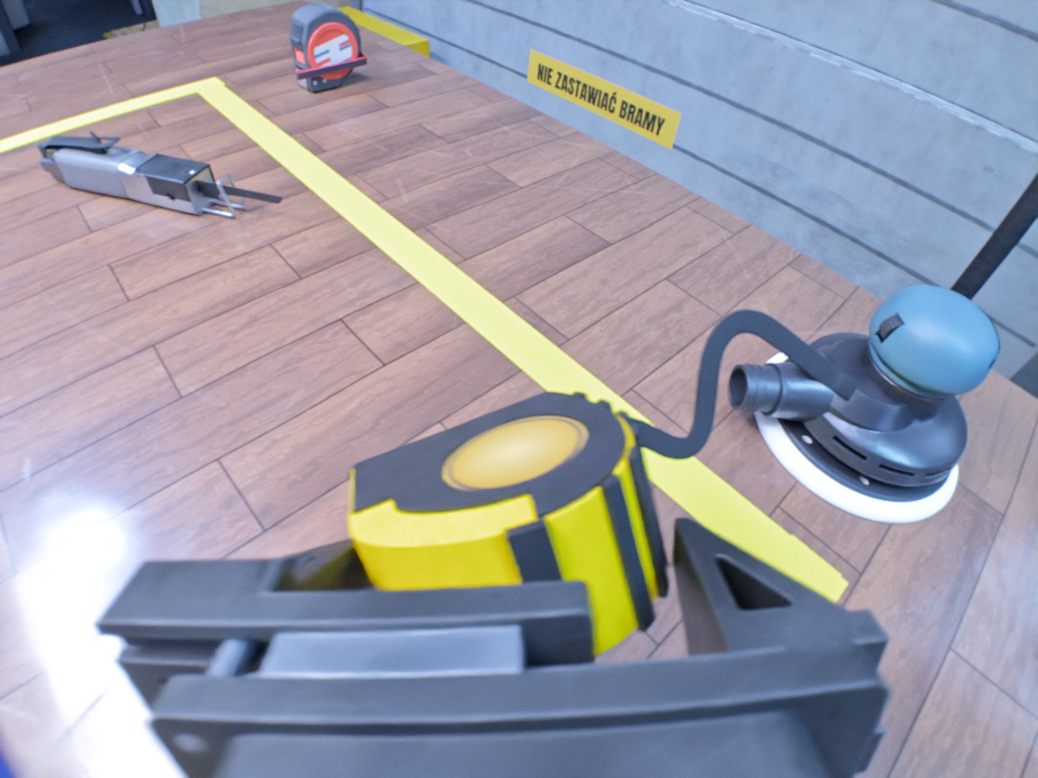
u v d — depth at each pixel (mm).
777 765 61
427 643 82
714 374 194
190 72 722
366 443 339
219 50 786
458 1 1529
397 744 69
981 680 263
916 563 309
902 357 296
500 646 81
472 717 68
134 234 463
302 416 348
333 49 664
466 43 1594
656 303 451
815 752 64
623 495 117
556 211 533
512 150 613
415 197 531
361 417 351
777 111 1048
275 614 86
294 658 81
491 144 619
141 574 97
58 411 333
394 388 370
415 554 117
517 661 78
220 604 89
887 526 325
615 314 438
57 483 300
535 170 585
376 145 599
